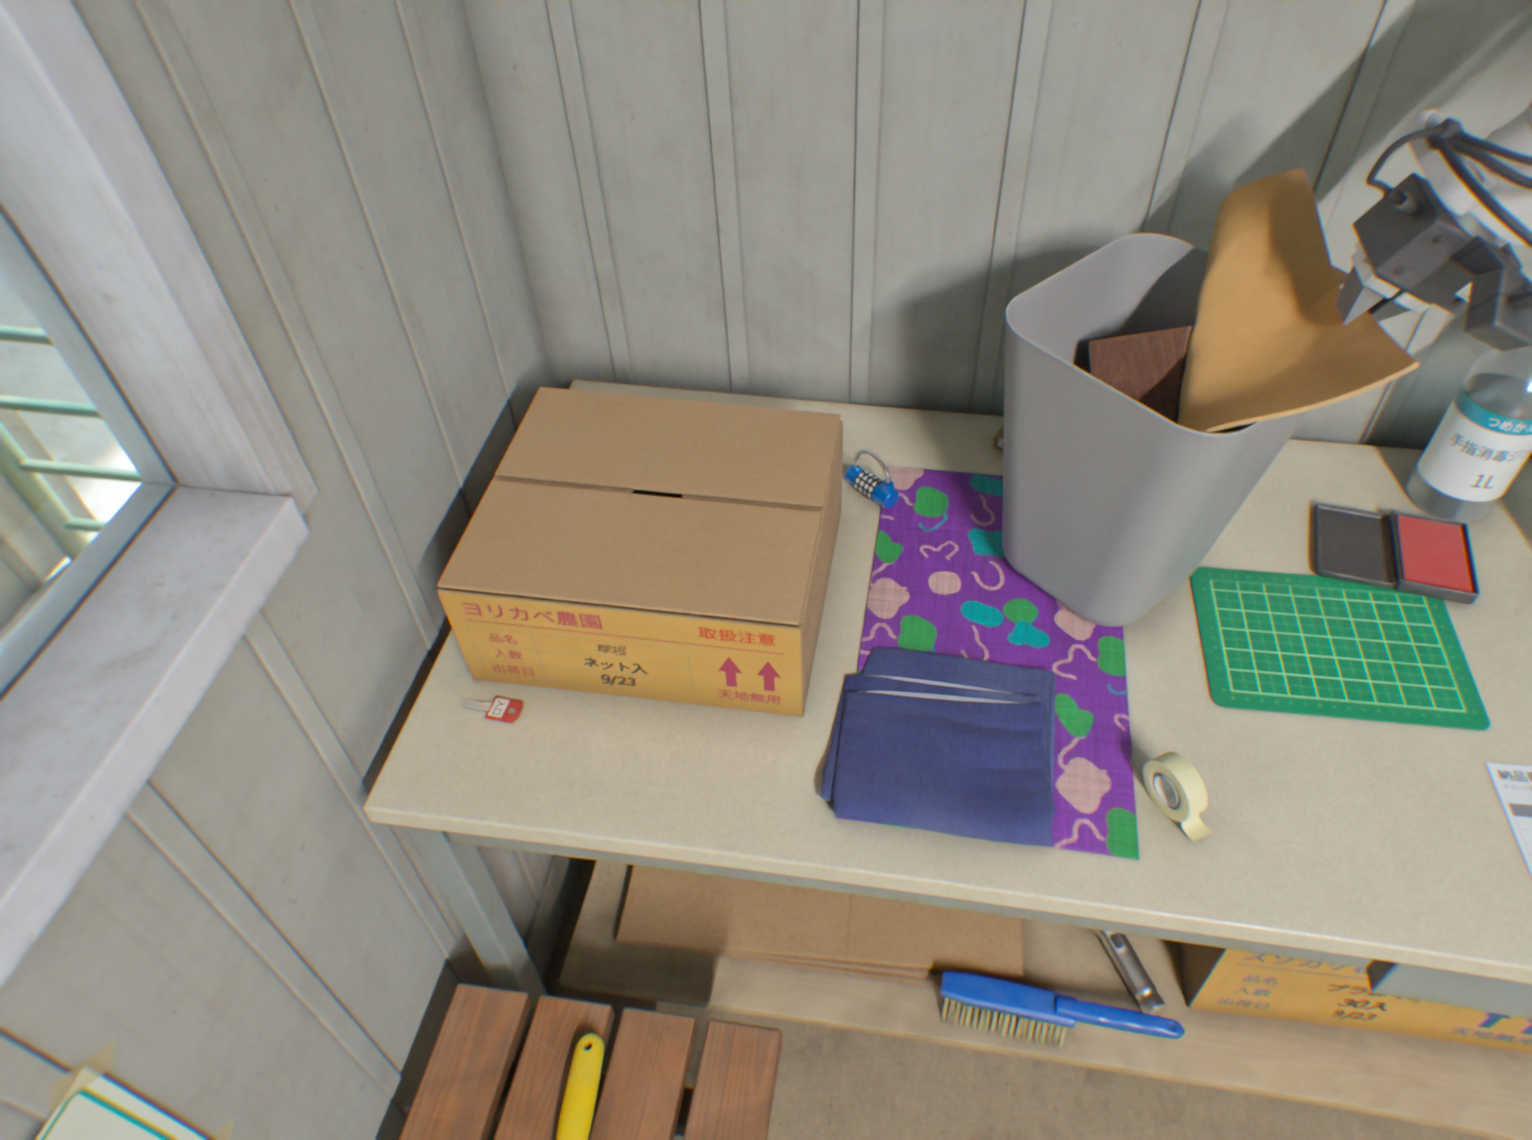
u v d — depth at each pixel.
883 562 1.126
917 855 0.901
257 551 0.767
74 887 0.676
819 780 0.951
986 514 1.173
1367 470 1.216
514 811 0.935
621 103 1.101
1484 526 1.154
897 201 1.133
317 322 0.862
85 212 0.642
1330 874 0.887
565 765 0.966
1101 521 0.938
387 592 1.015
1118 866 0.893
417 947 1.164
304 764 0.909
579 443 1.055
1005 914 0.950
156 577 0.747
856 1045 1.514
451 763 0.969
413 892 1.131
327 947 0.979
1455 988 0.900
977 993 1.313
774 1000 1.370
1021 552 1.059
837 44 1.026
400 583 1.033
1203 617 1.069
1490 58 0.958
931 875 0.889
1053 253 1.150
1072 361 1.035
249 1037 0.876
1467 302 0.817
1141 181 1.079
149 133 0.671
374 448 0.966
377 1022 1.092
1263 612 1.073
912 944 1.389
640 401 1.099
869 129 1.077
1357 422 1.250
